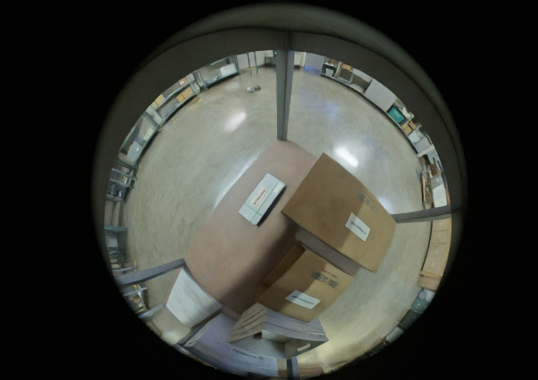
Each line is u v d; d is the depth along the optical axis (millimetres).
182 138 902
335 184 344
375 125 1040
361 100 1320
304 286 249
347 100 1196
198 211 670
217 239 408
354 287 493
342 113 1022
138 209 612
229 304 299
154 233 566
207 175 750
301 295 237
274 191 442
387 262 523
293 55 126
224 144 833
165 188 716
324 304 217
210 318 227
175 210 660
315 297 231
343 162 794
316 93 1164
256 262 387
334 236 296
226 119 941
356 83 1393
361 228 300
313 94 1142
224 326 173
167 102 887
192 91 1255
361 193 336
